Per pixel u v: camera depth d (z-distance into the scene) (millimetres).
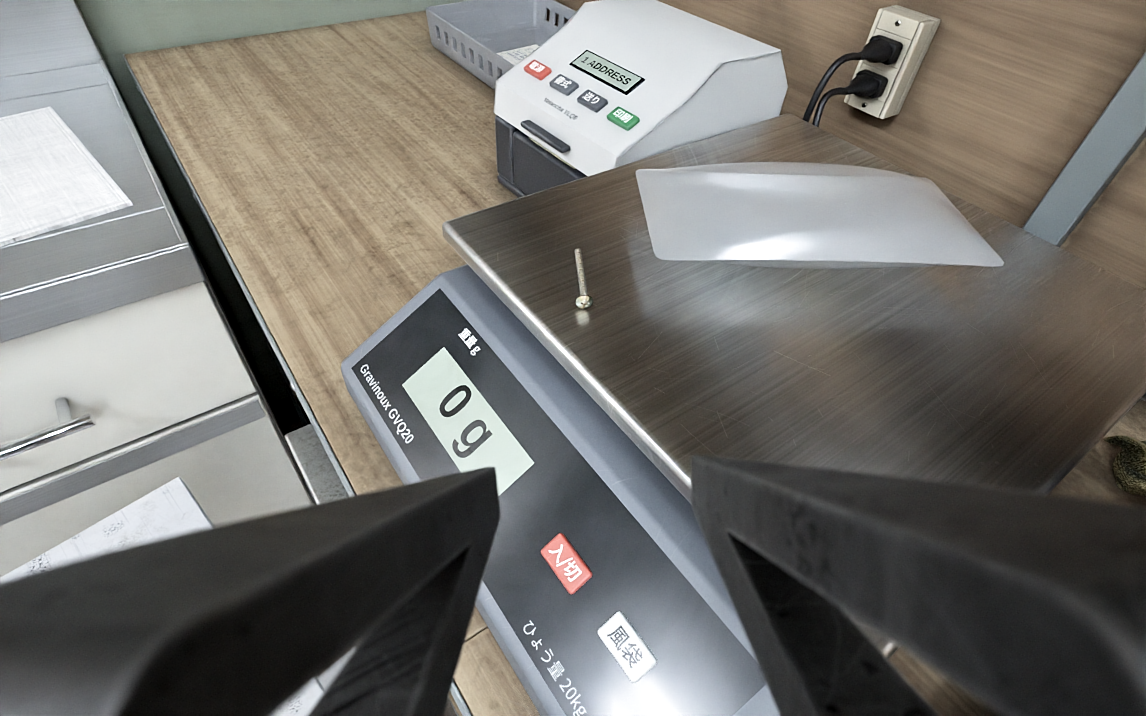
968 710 299
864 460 266
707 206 406
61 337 519
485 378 342
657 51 498
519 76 538
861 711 64
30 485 588
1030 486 261
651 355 304
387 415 356
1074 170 474
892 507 53
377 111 721
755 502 75
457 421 336
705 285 346
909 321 334
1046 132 494
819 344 317
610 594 268
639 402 282
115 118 673
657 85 484
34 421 550
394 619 78
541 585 281
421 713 69
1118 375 313
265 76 773
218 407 666
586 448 302
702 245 374
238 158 628
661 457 264
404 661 73
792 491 64
